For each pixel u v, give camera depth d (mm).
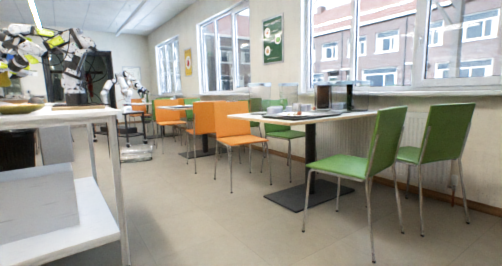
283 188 2647
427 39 2303
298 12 3344
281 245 1675
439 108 1654
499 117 1918
